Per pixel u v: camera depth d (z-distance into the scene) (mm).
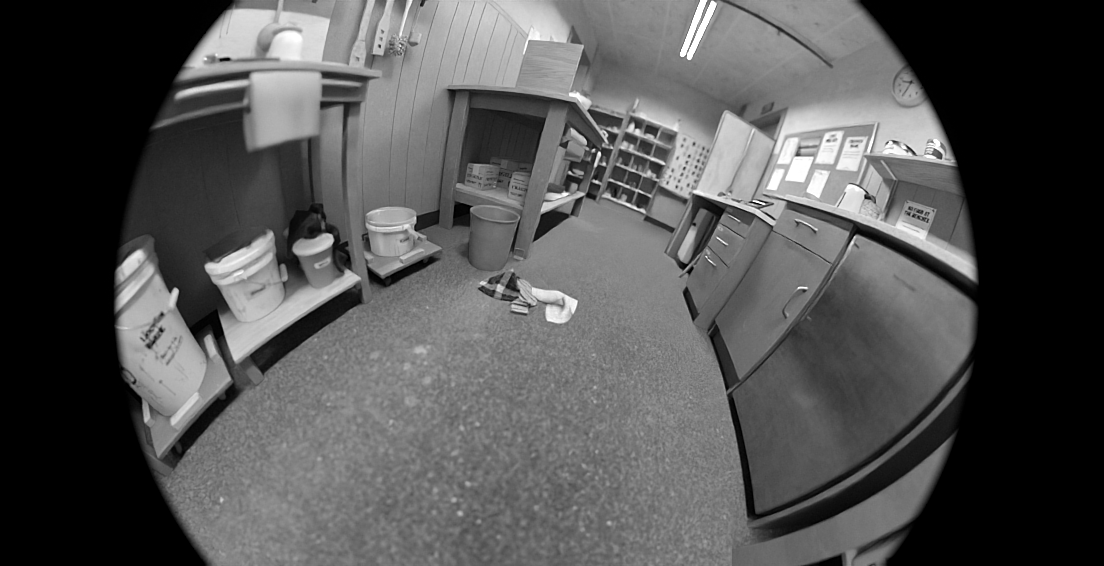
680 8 917
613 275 1476
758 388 642
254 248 325
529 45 717
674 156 3094
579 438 572
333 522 225
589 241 1900
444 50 727
